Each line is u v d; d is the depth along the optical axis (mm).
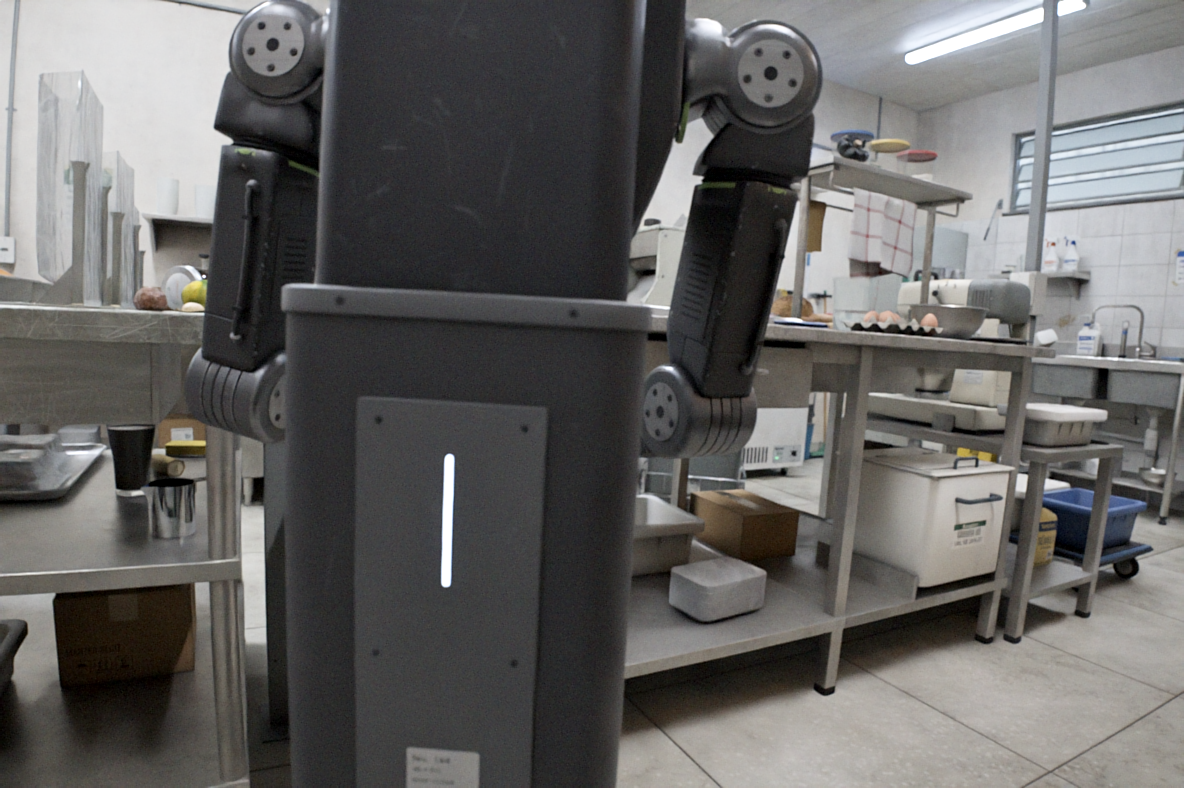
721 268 600
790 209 600
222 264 593
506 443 394
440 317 387
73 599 1129
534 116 392
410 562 402
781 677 1725
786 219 603
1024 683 1720
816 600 1719
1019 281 2418
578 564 404
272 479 1308
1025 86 4740
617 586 415
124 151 3071
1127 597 2379
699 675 1718
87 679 1151
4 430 2573
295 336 396
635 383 406
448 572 402
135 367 851
